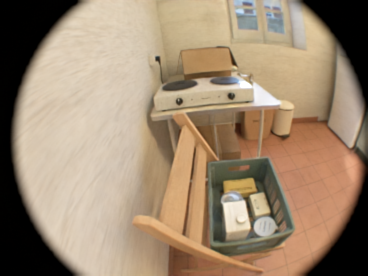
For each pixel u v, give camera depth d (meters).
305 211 0.867
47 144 0.186
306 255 0.584
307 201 0.929
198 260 0.764
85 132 0.304
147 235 0.545
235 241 0.347
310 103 1.678
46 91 0.179
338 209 0.743
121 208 0.410
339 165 1.091
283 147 1.504
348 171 0.984
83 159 0.287
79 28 0.234
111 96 0.433
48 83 0.181
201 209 0.409
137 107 0.651
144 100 0.750
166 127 1.213
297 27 1.231
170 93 0.719
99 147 0.356
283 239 0.356
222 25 1.246
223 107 0.698
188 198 1.192
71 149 0.251
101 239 0.274
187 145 0.506
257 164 0.613
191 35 1.318
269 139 1.652
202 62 0.939
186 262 0.759
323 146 1.379
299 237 0.719
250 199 0.561
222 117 1.832
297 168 1.232
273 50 1.354
